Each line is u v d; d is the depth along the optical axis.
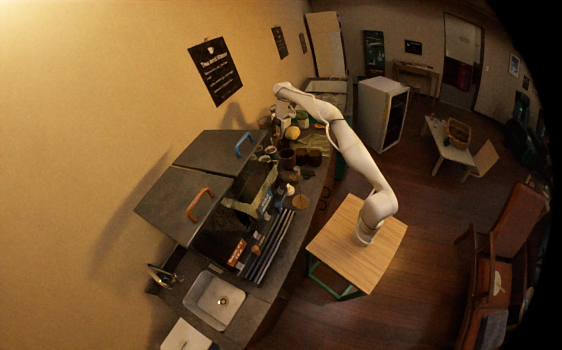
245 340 0.524
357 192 1.617
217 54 0.779
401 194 1.374
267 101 1.305
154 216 0.428
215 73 0.810
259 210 0.572
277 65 1.327
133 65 0.487
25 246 0.286
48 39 0.197
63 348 0.312
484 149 0.732
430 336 0.457
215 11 0.662
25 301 0.240
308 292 1.221
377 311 0.875
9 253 0.228
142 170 0.646
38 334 0.234
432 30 0.903
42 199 0.344
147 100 0.584
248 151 0.464
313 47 2.010
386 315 0.815
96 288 0.519
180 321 0.826
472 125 1.178
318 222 1.162
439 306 0.575
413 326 0.620
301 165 1.011
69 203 0.427
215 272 0.770
